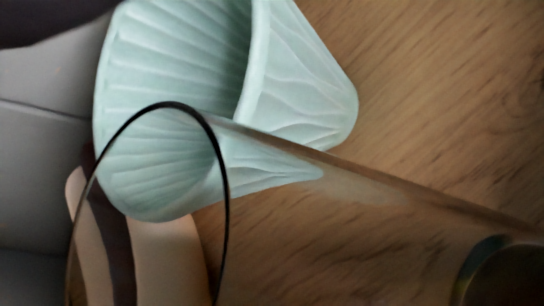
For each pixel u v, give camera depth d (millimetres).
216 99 624
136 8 619
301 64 559
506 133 538
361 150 605
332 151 621
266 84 536
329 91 586
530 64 535
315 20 649
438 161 566
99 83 621
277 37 541
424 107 578
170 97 622
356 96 611
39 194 737
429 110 575
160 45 622
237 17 612
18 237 762
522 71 538
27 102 680
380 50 608
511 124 537
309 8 654
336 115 595
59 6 74
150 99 622
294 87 558
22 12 73
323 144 599
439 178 563
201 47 622
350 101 604
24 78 667
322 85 579
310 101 573
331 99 586
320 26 645
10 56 653
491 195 539
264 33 532
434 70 578
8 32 76
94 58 667
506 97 542
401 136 586
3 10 73
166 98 622
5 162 711
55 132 702
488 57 554
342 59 627
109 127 615
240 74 625
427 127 575
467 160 552
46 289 769
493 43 553
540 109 527
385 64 603
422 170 572
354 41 623
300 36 562
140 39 621
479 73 556
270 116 549
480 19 562
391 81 598
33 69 663
